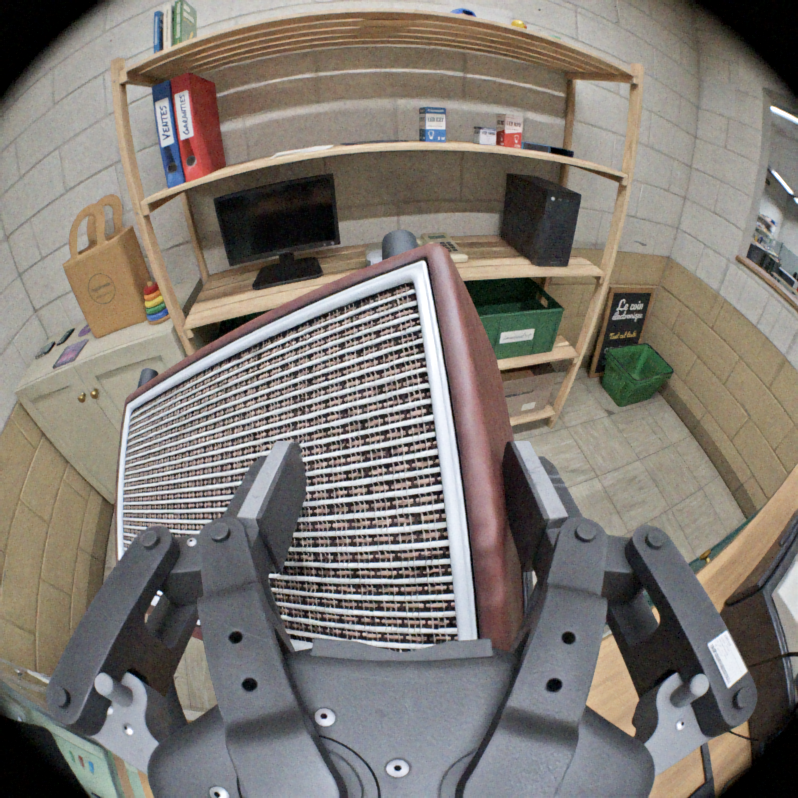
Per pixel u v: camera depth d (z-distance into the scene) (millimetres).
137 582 52
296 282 995
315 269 1029
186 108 484
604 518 1341
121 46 325
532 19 578
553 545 71
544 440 1672
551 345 1343
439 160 1032
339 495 110
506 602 78
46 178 543
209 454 144
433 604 88
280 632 57
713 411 1438
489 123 940
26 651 397
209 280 1083
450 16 407
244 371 150
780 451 944
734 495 1281
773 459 993
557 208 904
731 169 808
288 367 137
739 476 1247
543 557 75
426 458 102
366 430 112
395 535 99
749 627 217
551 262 1052
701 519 1244
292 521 98
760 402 1077
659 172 1111
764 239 3983
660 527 1263
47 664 470
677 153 1015
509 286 1438
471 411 96
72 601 813
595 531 66
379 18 427
